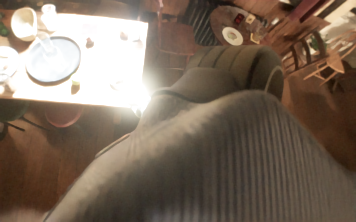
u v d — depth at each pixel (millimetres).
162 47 1520
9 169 1327
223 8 1472
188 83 191
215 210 62
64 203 85
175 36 1592
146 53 1995
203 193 64
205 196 63
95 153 1552
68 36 1052
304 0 1320
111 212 57
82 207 61
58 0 1477
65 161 1467
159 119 161
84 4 1459
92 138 1586
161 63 1995
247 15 1524
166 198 61
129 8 1430
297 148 80
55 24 1013
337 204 76
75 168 1470
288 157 77
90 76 1003
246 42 1389
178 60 2059
